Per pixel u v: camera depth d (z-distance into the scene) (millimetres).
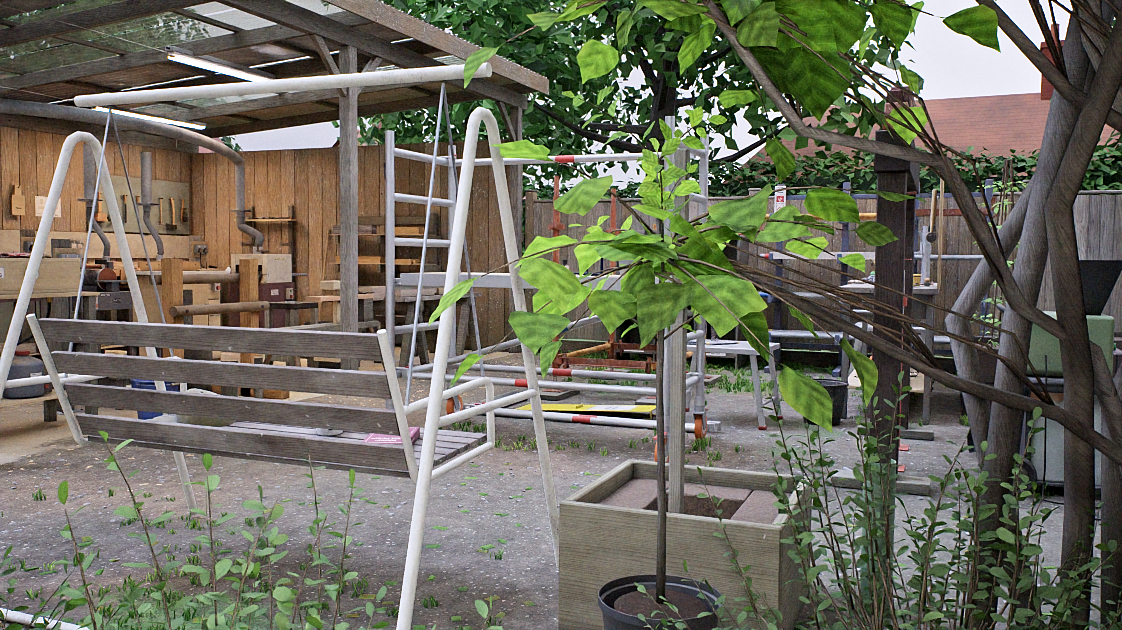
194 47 7579
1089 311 4021
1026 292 2054
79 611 2654
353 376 2388
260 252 9813
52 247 5894
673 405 2481
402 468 2463
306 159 10934
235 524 3525
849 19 1311
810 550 1490
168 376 2651
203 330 2520
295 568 3036
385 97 10458
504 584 2905
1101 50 1633
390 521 3581
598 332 9718
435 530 3472
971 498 1241
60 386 2850
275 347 2445
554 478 4304
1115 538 2161
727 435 5402
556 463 4623
